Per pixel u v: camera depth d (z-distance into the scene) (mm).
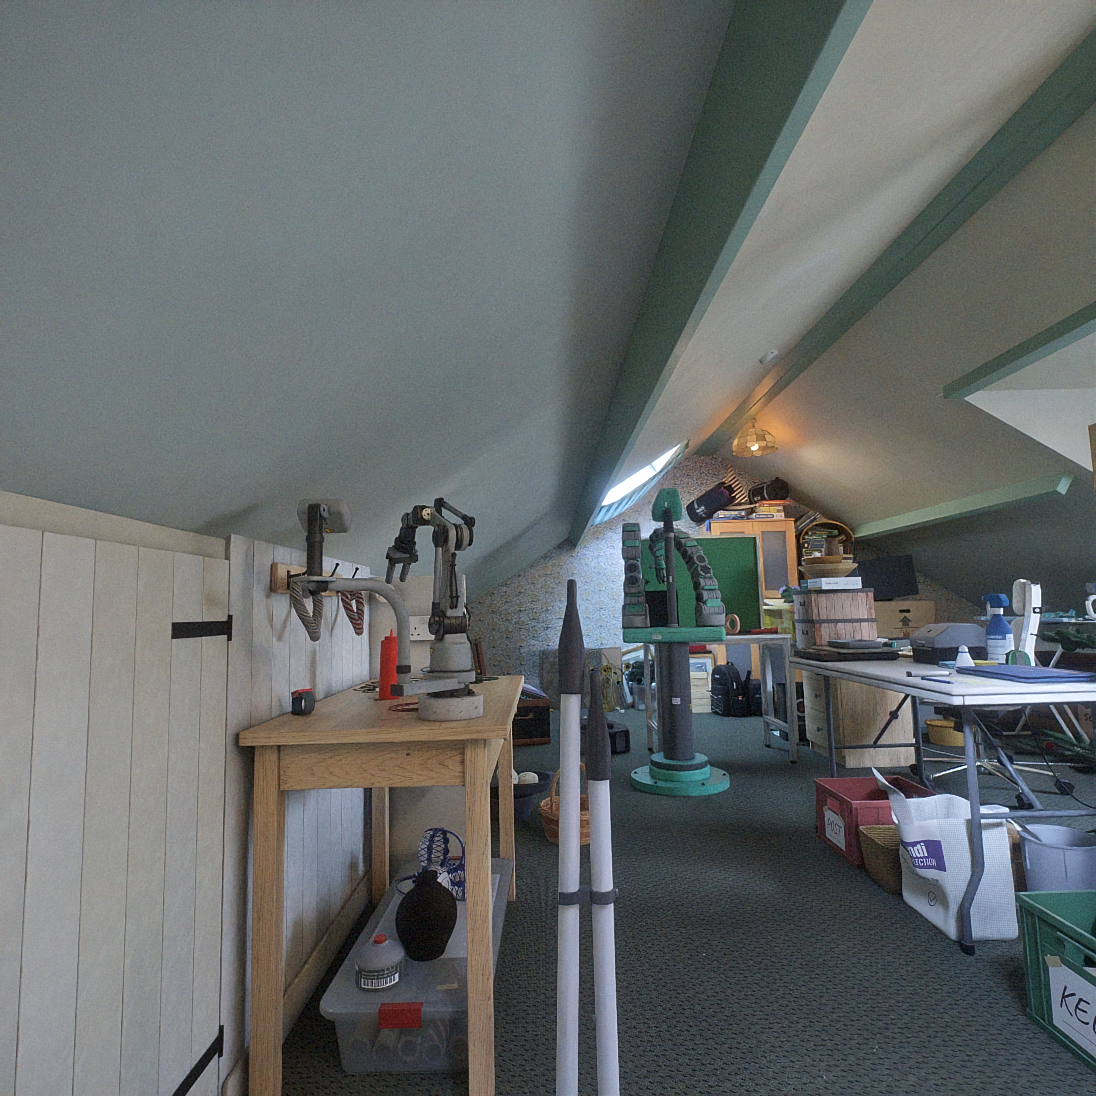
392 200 765
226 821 1308
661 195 1167
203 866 1196
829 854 2583
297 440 1164
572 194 988
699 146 1052
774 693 5848
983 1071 1375
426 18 584
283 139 606
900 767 3903
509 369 1481
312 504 1259
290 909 1616
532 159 854
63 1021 846
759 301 2392
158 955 1053
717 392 3867
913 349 3721
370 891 2287
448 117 703
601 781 589
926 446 4564
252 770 1428
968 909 1837
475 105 711
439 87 661
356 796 2191
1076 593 5333
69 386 720
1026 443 3933
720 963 1816
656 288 1497
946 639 2455
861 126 1453
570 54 729
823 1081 1358
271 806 1361
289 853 1618
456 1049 1465
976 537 5400
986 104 1890
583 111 830
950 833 1942
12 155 482
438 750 1386
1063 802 3157
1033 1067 1382
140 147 533
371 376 1118
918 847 2002
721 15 825
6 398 682
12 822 774
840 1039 1487
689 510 6701
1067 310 2923
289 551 1668
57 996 837
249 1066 1312
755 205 1069
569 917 577
